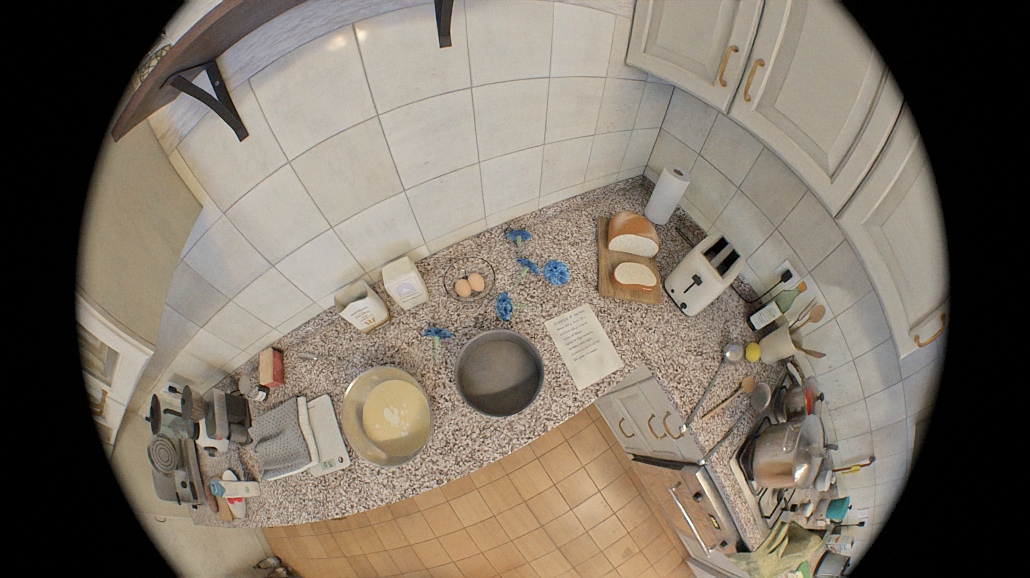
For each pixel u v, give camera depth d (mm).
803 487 195
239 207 285
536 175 713
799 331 481
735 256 603
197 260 255
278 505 360
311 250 488
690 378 598
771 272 591
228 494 226
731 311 699
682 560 756
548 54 395
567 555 915
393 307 717
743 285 721
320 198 413
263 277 434
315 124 293
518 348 657
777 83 169
